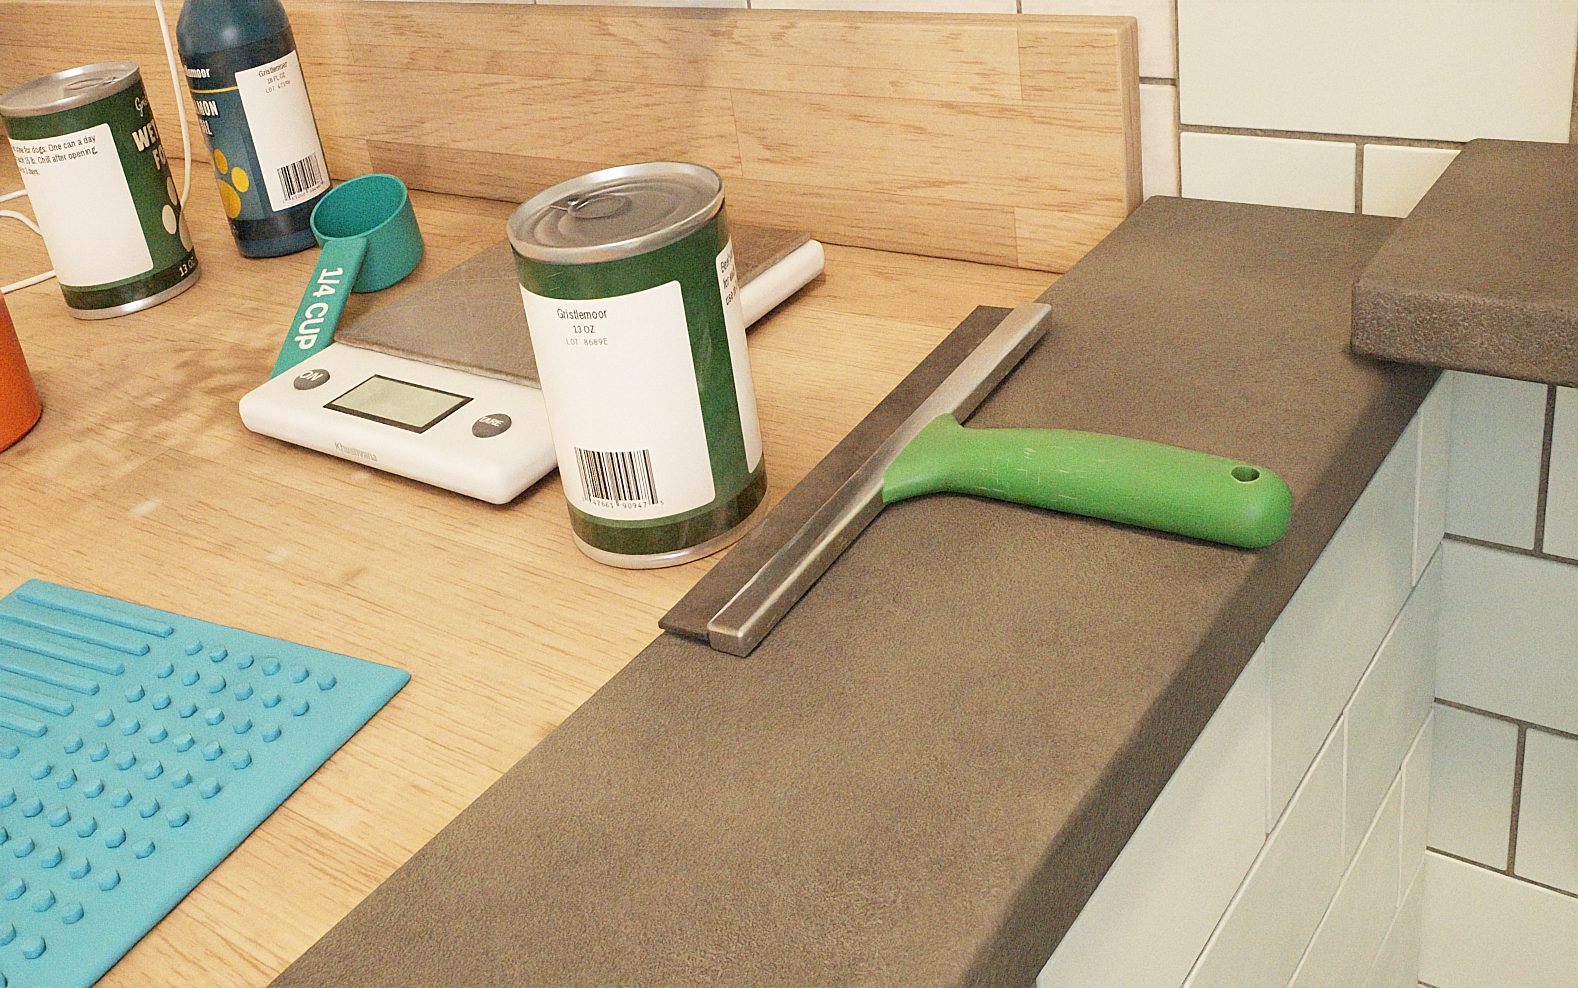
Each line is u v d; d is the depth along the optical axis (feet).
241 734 1.629
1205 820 1.529
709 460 1.756
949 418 1.640
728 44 2.497
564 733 1.354
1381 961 2.231
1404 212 1.971
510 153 2.930
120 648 1.806
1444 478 2.061
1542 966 2.312
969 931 1.088
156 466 2.253
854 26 2.334
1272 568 1.443
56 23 3.745
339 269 2.565
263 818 1.518
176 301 2.835
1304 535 1.502
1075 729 1.248
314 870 1.450
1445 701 2.232
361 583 1.877
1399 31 1.884
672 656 1.424
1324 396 1.623
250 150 2.846
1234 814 1.597
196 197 3.376
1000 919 1.102
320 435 2.129
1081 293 1.931
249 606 1.875
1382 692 1.988
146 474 2.236
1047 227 2.273
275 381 2.264
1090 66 2.123
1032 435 1.524
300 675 1.689
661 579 1.774
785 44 2.427
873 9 2.380
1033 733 1.252
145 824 1.528
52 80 2.847
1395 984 2.329
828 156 2.467
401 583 1.862
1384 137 1.952
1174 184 2.194
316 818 1.514
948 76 2.269
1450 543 2.121
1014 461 1.510
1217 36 2.025
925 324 2.227
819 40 2.384
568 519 1.925
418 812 1.496
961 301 2.273
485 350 2.197
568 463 1.788
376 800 1.522
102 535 2.097
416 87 3.019
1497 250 1.606
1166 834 1.449
